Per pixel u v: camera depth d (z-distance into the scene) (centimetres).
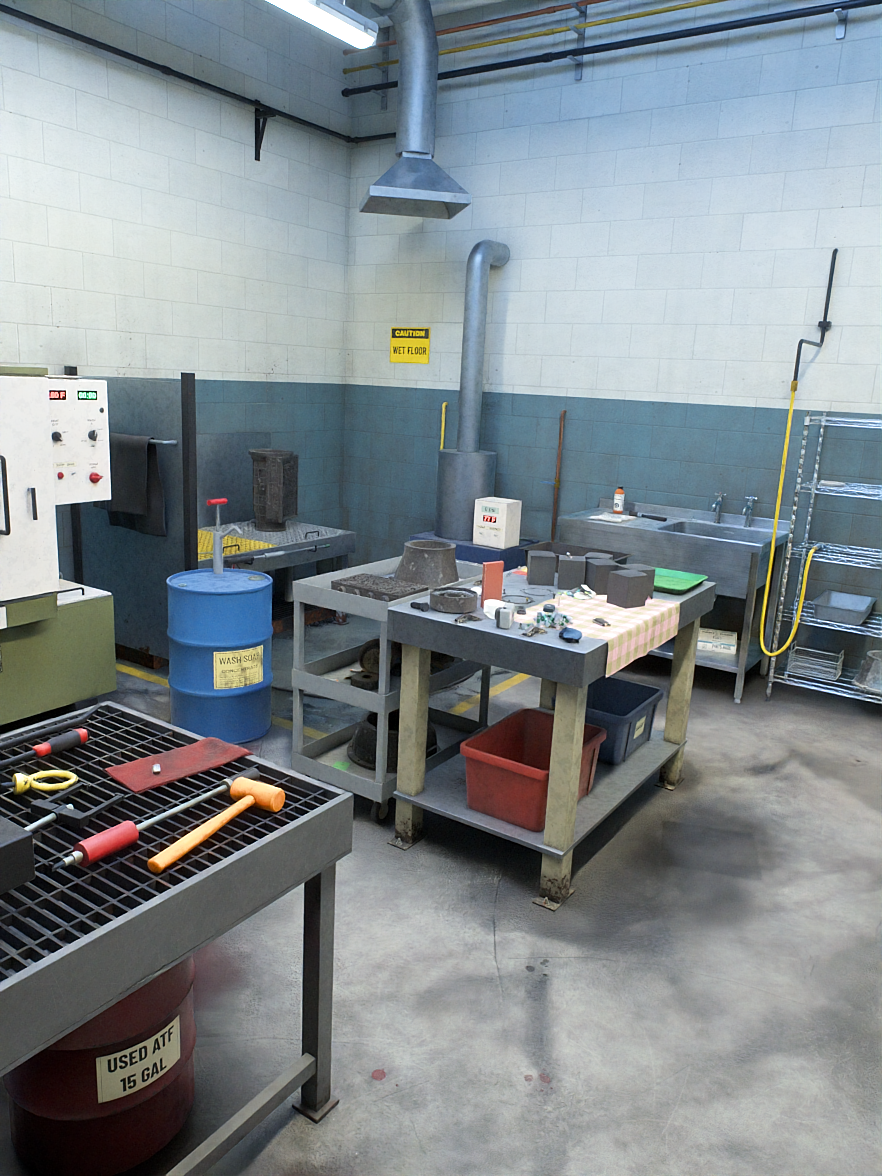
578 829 303.3
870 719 476.1
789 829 351.9
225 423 592.2
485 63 576.7
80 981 138.8
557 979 257.1
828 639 515.9
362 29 437.5
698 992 254.4
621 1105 213.2
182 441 442.8
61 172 469.0
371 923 279.2
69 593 417.6
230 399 592.2
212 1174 189.8
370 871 308.3
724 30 484.0
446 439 642.0
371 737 360.3
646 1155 199.7
